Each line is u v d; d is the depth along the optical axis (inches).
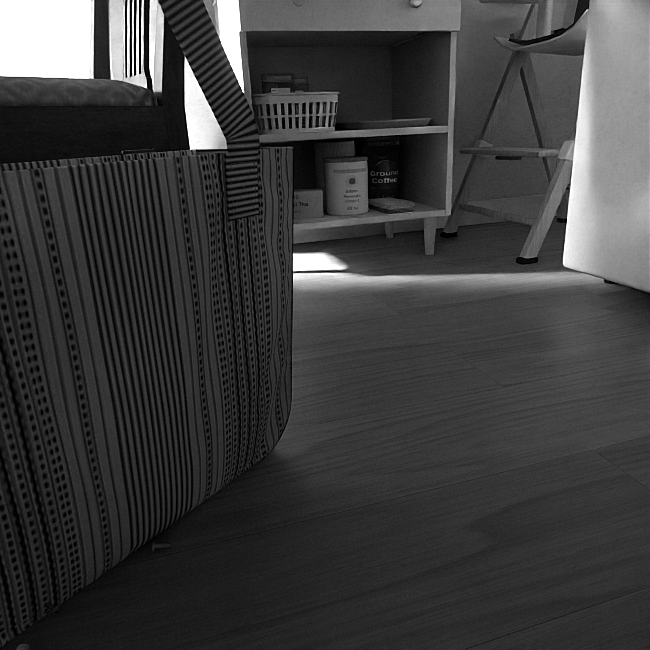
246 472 25.08
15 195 13.83
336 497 23.09
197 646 16.67
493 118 70.42
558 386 31.66
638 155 41.03
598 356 35.34
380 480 24.05
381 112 71.76
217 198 19.28
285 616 17.55
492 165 80.62
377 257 64.83
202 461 21.52
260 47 65.02
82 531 17.63
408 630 16.86
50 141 31.29
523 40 64.64
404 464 25.10
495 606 17.54
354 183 59.96
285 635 16.89
